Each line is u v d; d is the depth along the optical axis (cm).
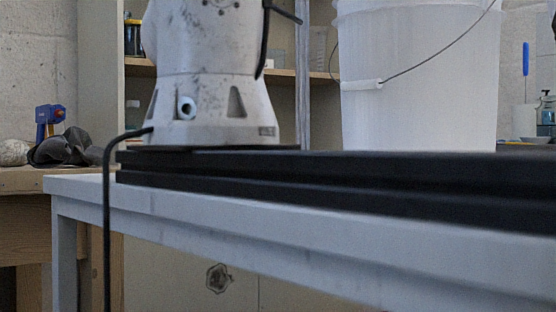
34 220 120.2
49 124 162.8
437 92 107.1
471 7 107.5
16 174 112.8
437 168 38.0
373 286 42.4
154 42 80.5
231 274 180.0
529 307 32.9
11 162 128.5
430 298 38.4
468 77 108.1
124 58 163.3
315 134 224.3
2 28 174.3
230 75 67.8
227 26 67.6
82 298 128.9
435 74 106.9
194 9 67.2
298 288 193.7
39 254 120.8
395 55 108.2
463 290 36.3
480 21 108.6
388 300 41.3
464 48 107.5
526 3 240.1
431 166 38.4
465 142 108.6
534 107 214.3
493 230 35.2
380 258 40.4
